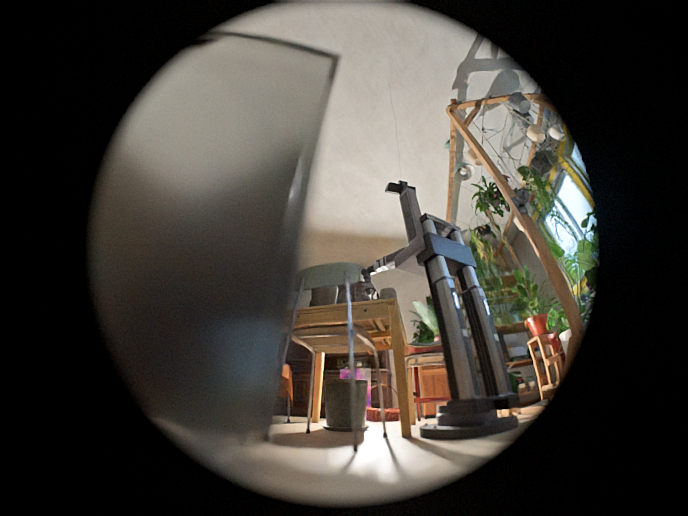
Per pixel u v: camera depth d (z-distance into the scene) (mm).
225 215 172
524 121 1485
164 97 247
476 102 1775
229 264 150
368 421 2242
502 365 1001
